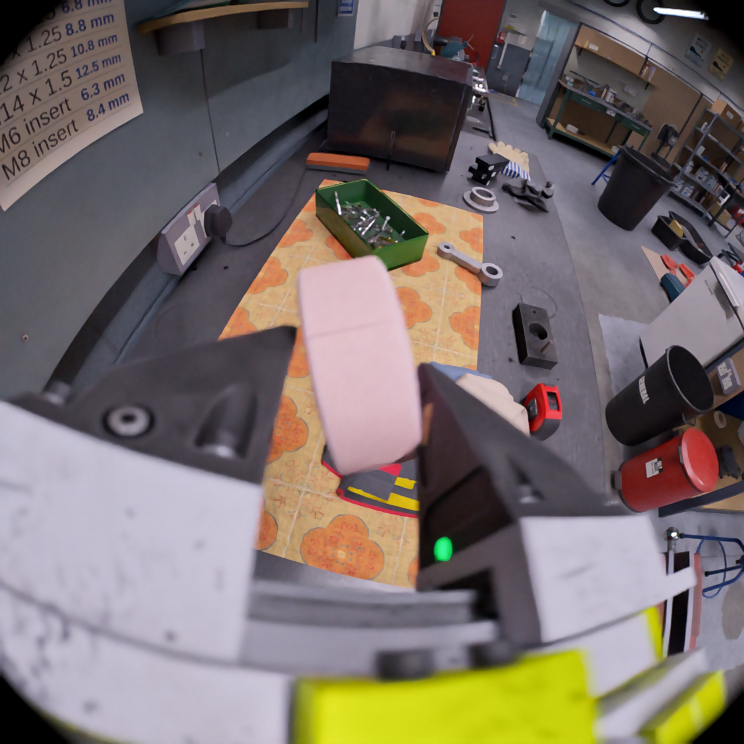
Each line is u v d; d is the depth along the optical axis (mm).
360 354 79
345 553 336
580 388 491
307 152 783
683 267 2591
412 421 84
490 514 55
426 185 747
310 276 89
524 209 761
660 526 1241
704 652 855
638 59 2681
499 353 504
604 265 2271
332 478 379
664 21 2702
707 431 1313
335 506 362
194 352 62
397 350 80
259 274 527
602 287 2106
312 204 647
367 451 87
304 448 392
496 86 5243
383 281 85
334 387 78
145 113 275
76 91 171
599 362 1723
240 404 55
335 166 720
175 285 520
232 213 630
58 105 162
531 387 480
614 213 2658
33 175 173
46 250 222
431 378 96
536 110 4981
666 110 3109
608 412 1515
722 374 1043
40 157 172
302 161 752
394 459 95
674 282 2167
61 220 228
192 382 53
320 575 321
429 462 85
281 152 739
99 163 247
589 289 2062
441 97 600
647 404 1236
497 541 51
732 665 769
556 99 3741
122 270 347
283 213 613
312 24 519
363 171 727
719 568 1107
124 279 390
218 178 534
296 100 631
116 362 415
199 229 477
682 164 3681
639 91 3063
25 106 130
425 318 519
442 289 558
